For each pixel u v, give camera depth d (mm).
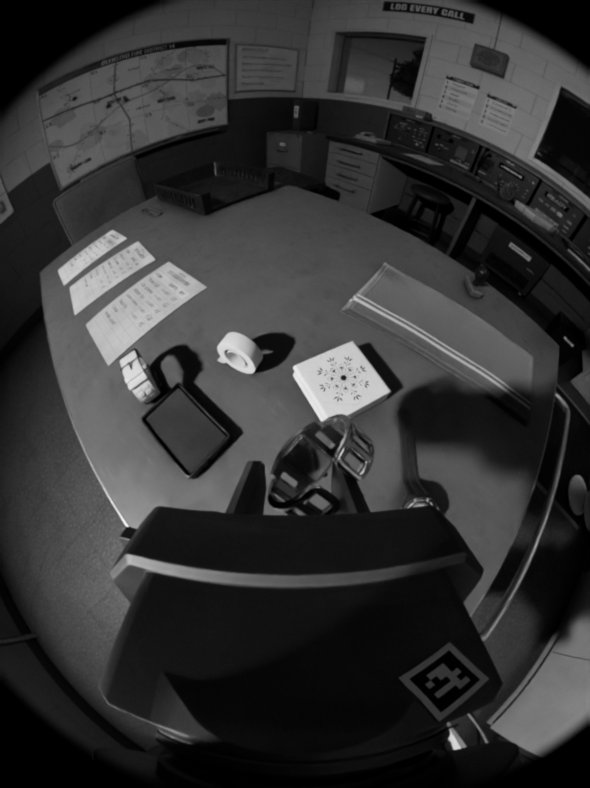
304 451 154
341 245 480
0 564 442
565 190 842
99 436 264
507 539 249
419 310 406
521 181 974
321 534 64
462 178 1069
